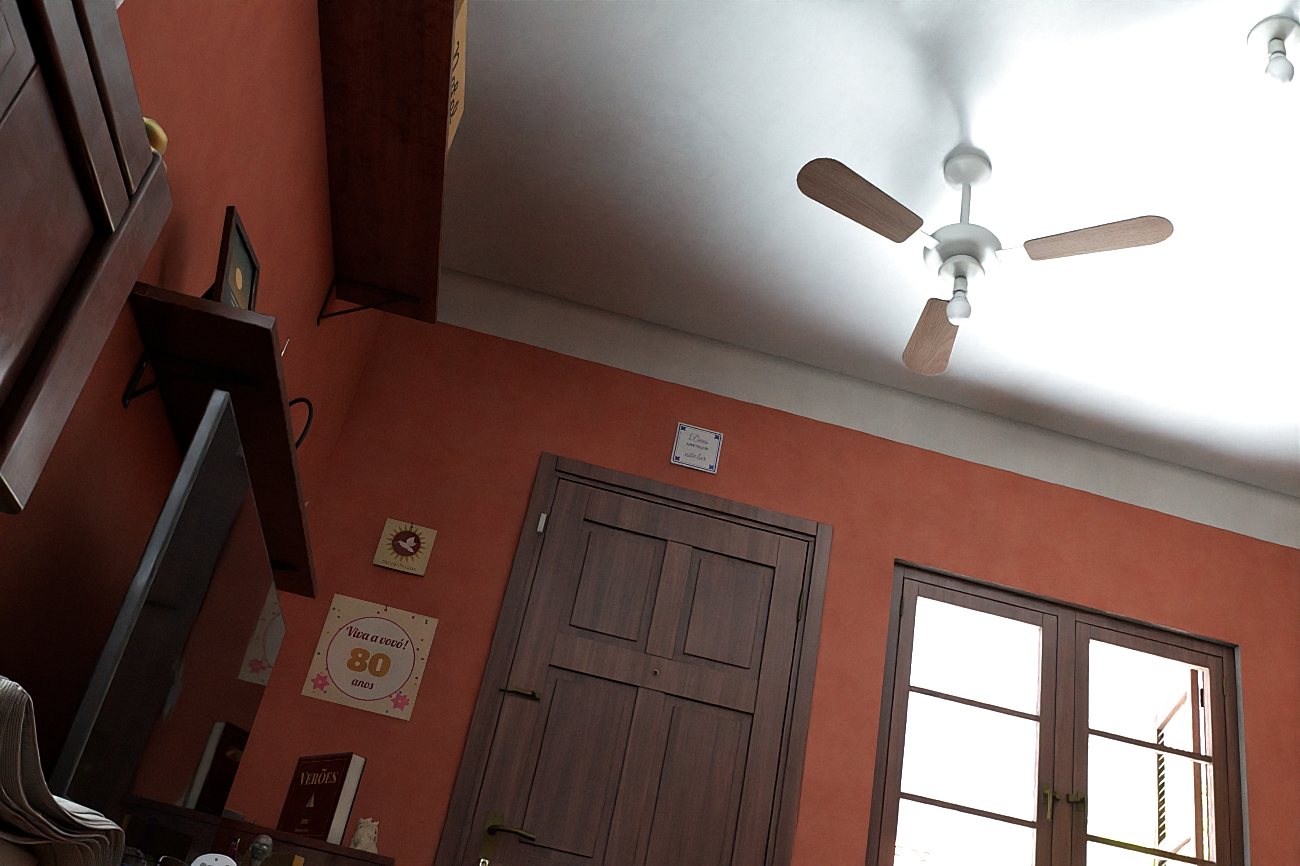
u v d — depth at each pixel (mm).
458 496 3563
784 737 3404
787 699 3465
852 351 3920
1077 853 3438
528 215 3625
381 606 3359
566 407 3775
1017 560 3827
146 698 1545
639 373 3883
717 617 3545
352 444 3576
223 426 1588
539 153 3380
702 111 3127
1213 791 3613
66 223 457
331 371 3226
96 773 1411
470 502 3561
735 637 3526
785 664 3511
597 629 3456
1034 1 2648
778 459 3833
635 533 3629
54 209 444
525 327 3882
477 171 3494
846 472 3859
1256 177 2959
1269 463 4022
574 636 3429
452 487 3573
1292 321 3390
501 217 3657
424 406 3681
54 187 439
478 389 3745
